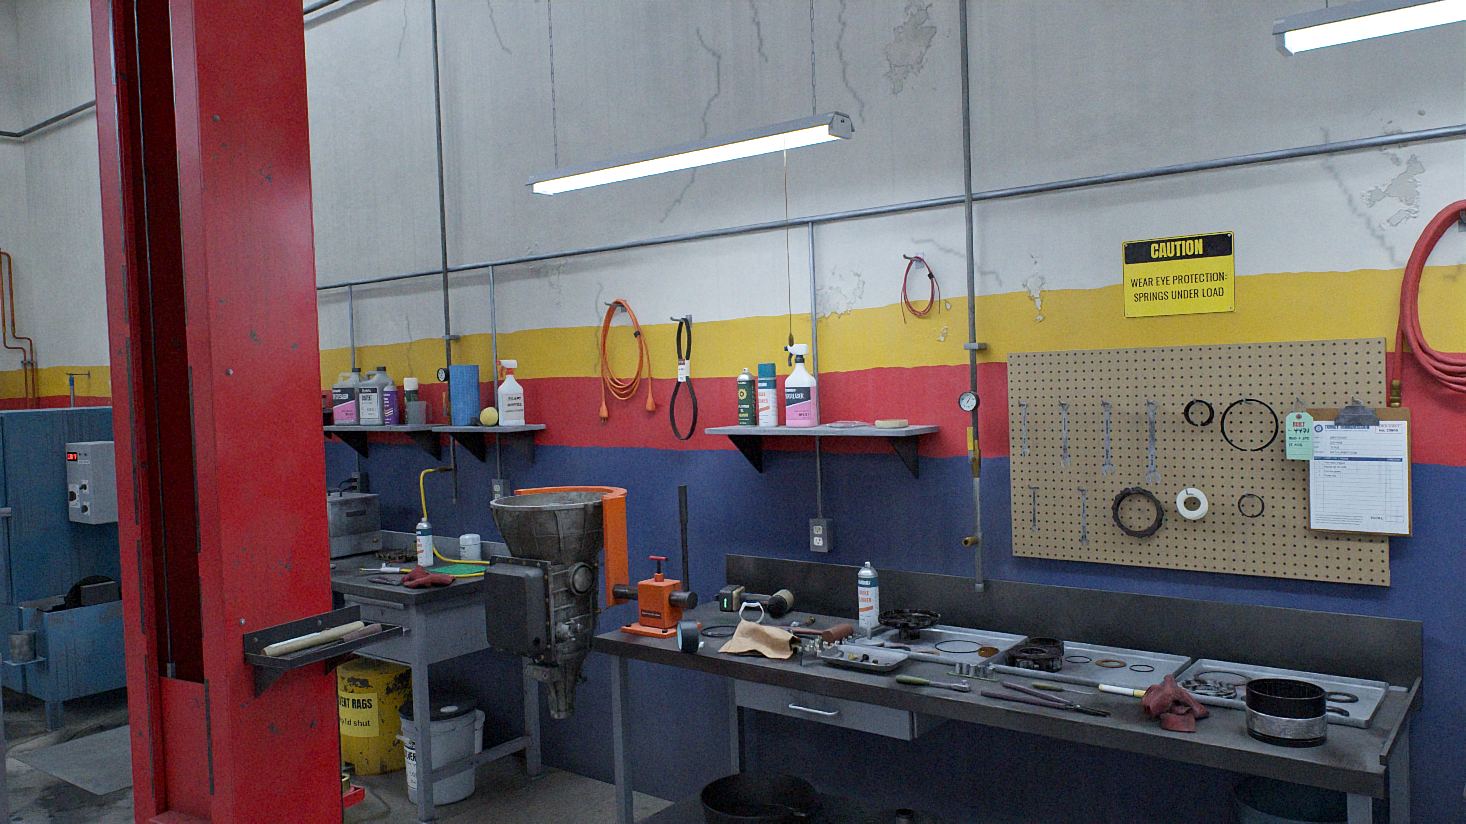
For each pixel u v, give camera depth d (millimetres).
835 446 3730
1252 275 2888
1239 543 2919
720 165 3981
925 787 3576
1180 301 3002
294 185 2832
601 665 4493
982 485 3398
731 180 3953
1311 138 2786
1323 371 2775
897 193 3534
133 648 2826
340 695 4737
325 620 2892
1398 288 2684
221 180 2646
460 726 4338
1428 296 2646
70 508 5805
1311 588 2836
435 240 5040
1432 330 2644
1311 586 2836
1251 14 2859
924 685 2820
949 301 3438
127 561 2822
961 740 3486
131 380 2776
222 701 2657
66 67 7473
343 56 5427
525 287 4671
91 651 5611
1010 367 3299
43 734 5418
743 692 3126
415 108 5086
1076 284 3183
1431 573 2670
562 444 4575
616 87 4284
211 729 2684
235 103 2683
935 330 3473
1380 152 2694
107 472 5679
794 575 3826
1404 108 2658
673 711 4256
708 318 4051
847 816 3574
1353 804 2193
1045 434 3240
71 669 5536
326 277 5615
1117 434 3108
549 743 4717
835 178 3678
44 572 5754
